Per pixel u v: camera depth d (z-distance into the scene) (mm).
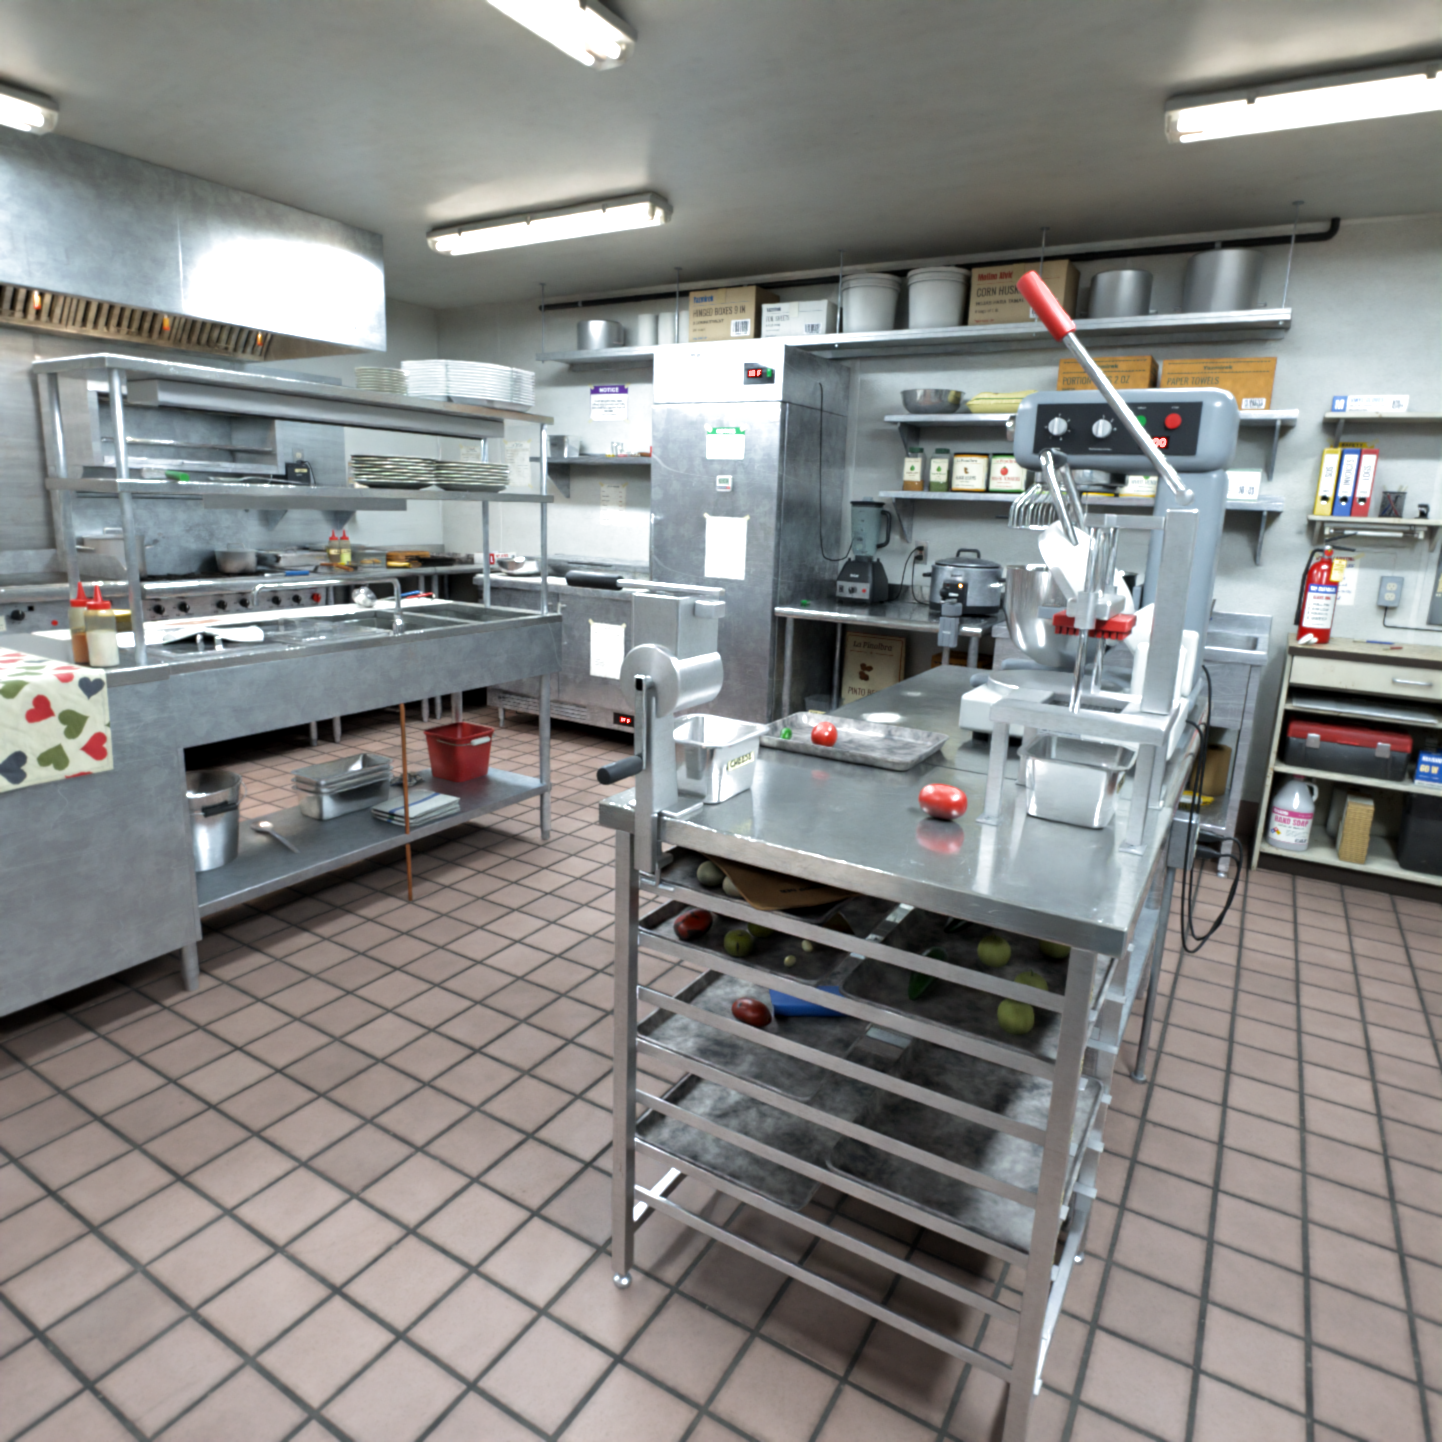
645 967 2675
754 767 1484
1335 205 3311
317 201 3743
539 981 2575
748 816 1359
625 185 3441
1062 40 2249
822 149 3020
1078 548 1758
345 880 3193
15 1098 1985
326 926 2847
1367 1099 2165
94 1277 1542
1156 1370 1449
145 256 3364
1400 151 2802
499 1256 1630
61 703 2041
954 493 4104
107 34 2369
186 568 4674
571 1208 1750
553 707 5097
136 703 2188
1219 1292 1603
